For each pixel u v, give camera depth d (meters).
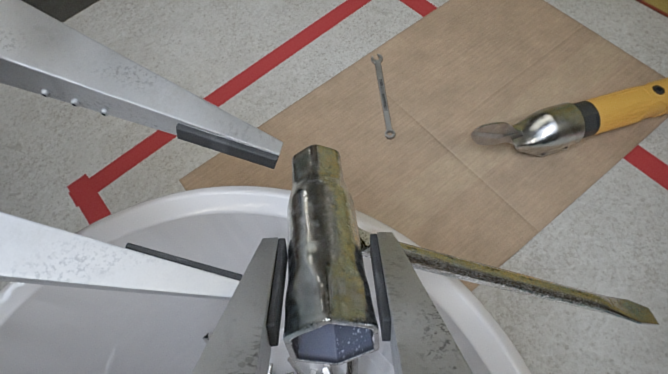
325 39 0.614
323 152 0.144
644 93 0.464
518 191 0.474
